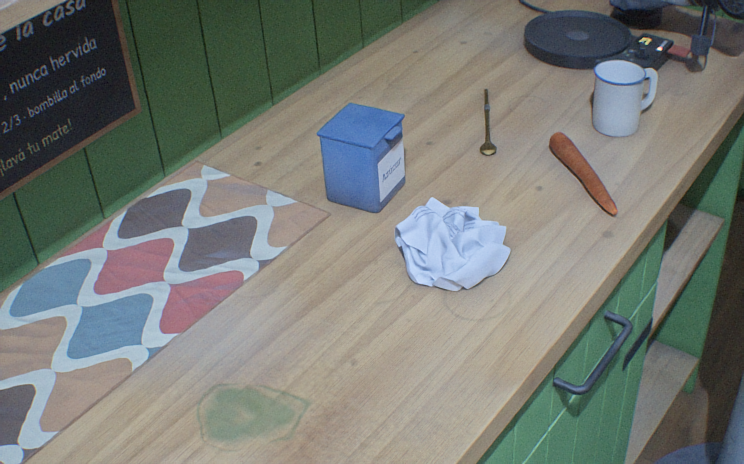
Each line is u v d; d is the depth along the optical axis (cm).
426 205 109.6
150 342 96.3
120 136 112.5
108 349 95.8
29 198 103.8
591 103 130.2
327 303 99.7
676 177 114.3
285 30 131.2
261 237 109.7
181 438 85.6
